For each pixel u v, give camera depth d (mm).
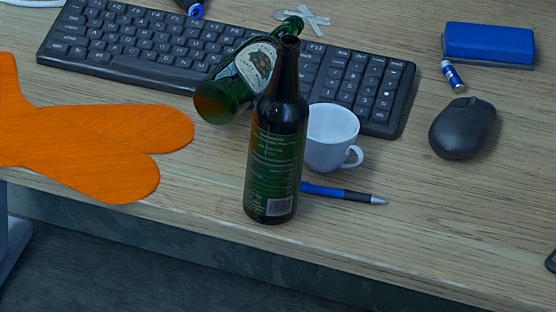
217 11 1947
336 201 1675
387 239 1629
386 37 1906
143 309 2566
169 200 1675
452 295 1590
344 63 1825
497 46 1846
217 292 2596
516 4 1961
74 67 1843
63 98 1811
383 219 1653
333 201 1675
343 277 2539
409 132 1765
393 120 1759
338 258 1618
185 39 1862
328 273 2546
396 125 1753
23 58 1871
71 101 1807
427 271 1593
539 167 1719
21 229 2654
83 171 1707
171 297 2587
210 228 1660
